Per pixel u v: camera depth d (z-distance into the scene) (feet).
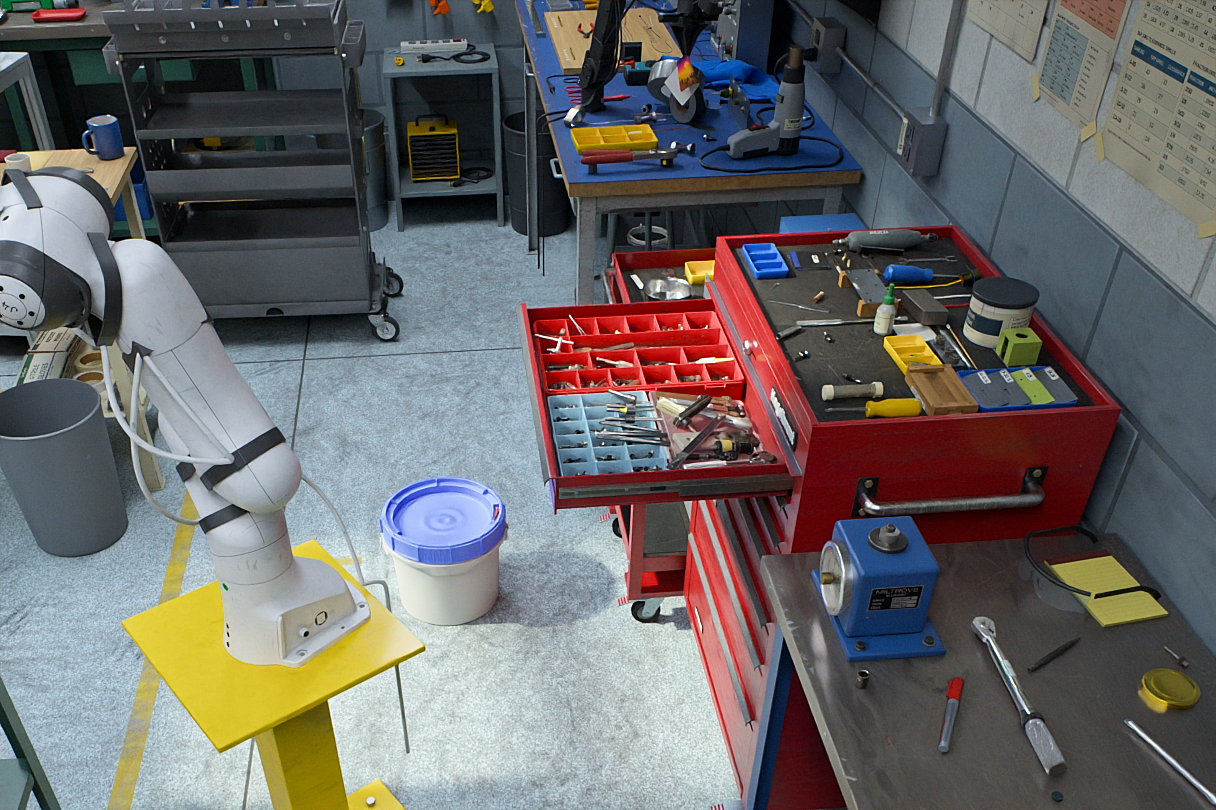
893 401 5.527
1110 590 5.386
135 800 8.175
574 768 8.329
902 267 6.590
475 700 8.868
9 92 13.201
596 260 14.825
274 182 11.942
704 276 8.551
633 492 5.794
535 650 9.283
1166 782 4.533
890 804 4.476
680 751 8.434
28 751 7.405
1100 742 4.698
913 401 5.526
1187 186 5.069
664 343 7.019
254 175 11.886
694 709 8.754
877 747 4.700
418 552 8.929
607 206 9.039
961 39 7.158
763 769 6.598
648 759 8.381
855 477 5.639
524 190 14.993
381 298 13.112
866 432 5.467
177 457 4.519
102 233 4.209
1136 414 5.576
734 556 7.216
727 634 7.570
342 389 12.469
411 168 15.388
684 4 8.619
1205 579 5.141
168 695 8.968
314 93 12.460
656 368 6.656
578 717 8.712
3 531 10.625
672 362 6.873
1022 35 6.377
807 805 7.344
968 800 4.483
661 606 9.665
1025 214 6.514
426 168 15.755
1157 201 5.299
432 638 9.414
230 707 5.318
